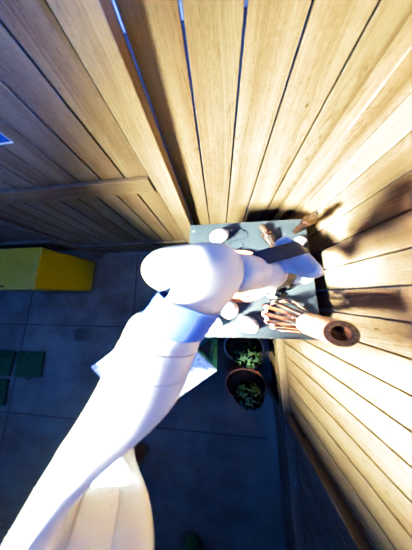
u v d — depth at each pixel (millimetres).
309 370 765
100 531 123
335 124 497
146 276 167
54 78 356
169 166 613
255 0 288
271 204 928
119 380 120
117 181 655
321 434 687
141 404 115
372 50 347
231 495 1268
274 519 1208
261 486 1256
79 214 946
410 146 343
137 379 117
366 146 443
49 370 1651
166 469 1355
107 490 151
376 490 444
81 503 136
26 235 1393
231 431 1353
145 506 145
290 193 810
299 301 577
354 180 490
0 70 344
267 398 1368
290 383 983
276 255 229
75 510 131
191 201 898
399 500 386
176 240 1376
